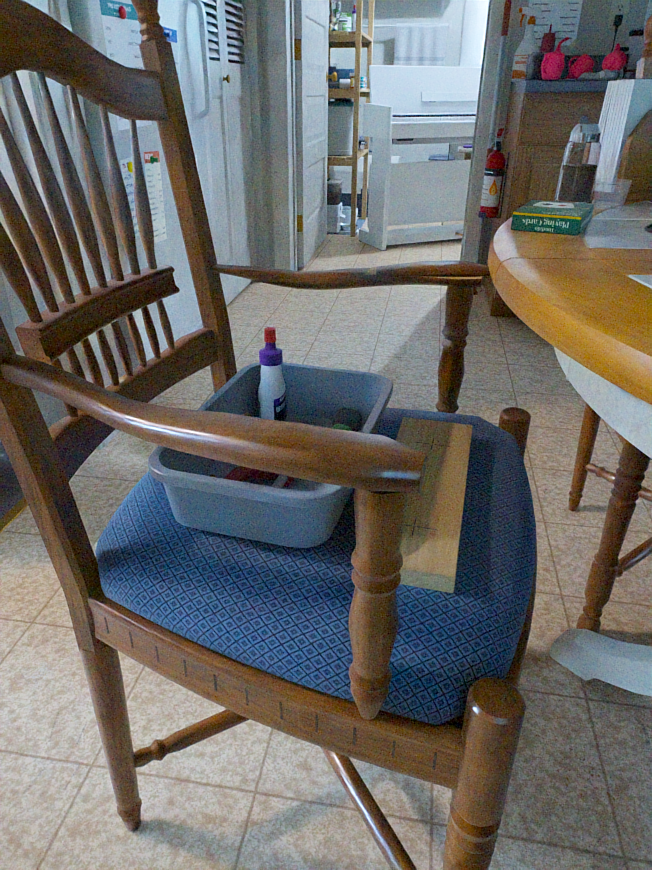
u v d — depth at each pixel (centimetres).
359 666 47.8
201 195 83.3
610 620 121.5
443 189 420.1
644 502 156.5
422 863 83.3
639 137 78.1
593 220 69.9
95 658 67.6
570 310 42.0
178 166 80.0
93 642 66.3
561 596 127.1
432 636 52.5
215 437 42.9
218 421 44.3
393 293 317.3
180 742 82.8
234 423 43.8
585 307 41.8
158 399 207.0
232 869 82.6
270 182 323.9
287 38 294.5
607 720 102.3
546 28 275.4
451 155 510.3
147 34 74.9
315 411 84.9
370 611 44.5
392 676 50.2
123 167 169.3
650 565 135.7
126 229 74.0
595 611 113.3
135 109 73.6
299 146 328.2
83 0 146.4
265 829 87.0
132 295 74.6
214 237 254.4
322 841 85.6
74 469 63.2
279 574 58.9
